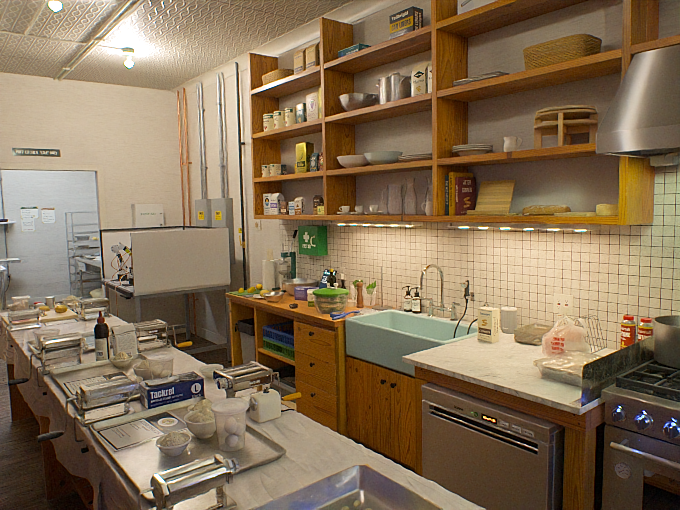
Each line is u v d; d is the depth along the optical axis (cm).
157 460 168.9
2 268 759.1
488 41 326.1
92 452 182.6
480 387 246.6
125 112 666.8
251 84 495.2
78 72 592.9
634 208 245.7
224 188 620.0
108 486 170.0
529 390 223.2
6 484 332.3
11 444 389.9
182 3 400.3
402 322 384.9
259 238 565.1
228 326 582.3
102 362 274.4
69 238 1008.5
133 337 285.5
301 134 479.7
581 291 292.2
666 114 197.4
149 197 692.3
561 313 302.0
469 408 246.5
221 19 437.2
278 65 511.1
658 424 196.3
